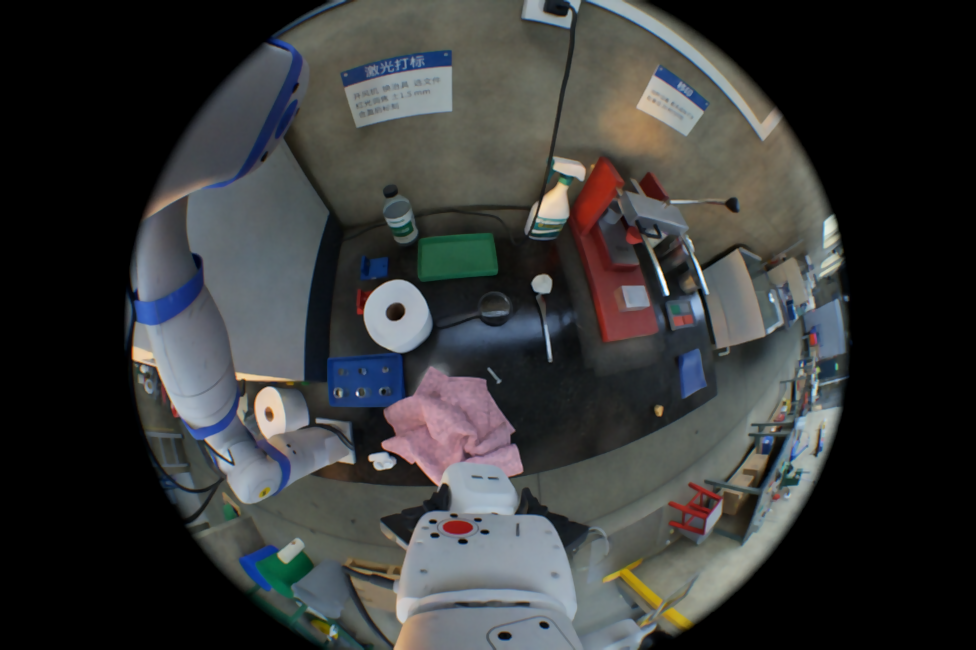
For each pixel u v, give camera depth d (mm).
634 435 493
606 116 312
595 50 145
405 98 258
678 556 713
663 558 807
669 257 563
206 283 124
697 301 634
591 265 558
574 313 566
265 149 52
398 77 205
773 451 909
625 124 321
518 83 255
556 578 57
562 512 1089
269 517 762
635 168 462
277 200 256
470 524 113
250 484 117
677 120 246
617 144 390
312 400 451
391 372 490
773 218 401
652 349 562
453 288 557
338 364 481
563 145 420
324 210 444
